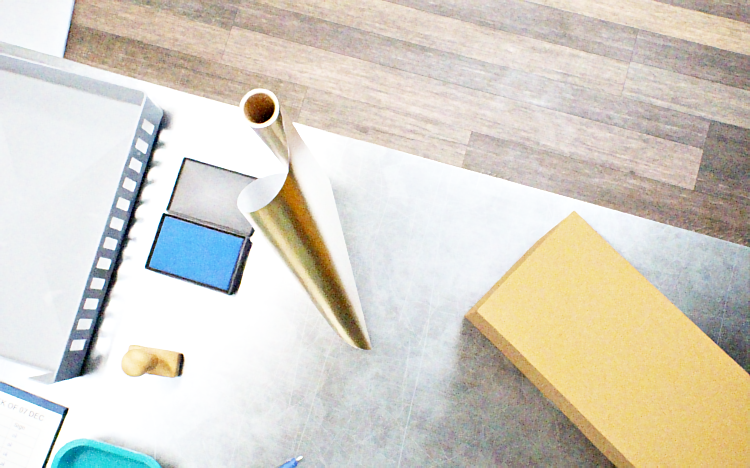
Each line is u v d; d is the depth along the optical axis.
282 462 0.820
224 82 1.849
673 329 0.618
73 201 0.884
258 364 0.846
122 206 0.879
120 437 0.844
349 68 1.834
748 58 1.772
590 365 0.618
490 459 0.814
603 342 0.620
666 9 1.803
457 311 0.840
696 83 1.772
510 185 0.857
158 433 0.842
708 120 1.757
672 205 1.733
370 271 0.853
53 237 0.879
